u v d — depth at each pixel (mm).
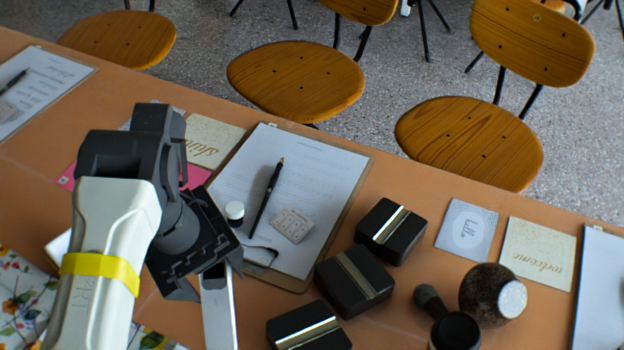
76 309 335
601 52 3017
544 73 1470
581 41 1355
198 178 948
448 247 865
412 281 810
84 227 379
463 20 3162
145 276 781
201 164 979
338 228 881
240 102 2386
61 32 2773
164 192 454
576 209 1997
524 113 1610
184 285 598
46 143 990
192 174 955
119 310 354
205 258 565
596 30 3244
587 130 2402
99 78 1168
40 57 1210
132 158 423
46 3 3031
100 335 328
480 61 2806
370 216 863
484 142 1494
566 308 777
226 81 2504
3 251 781
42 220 843
